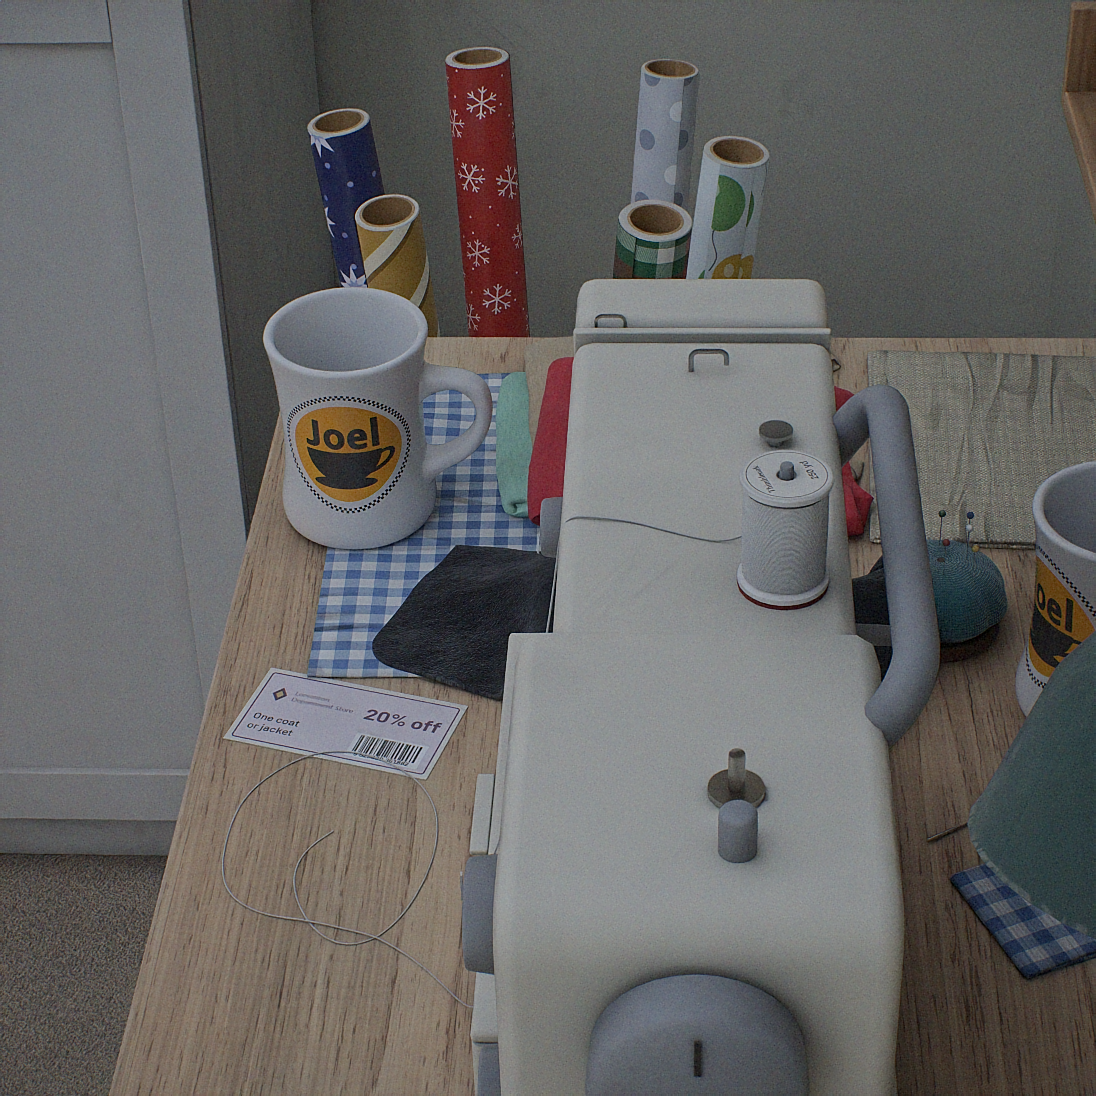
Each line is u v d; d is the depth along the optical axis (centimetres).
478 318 194.3
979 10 234.2
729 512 90.1
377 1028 108.5
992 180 244.6
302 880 116.3
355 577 135.5
